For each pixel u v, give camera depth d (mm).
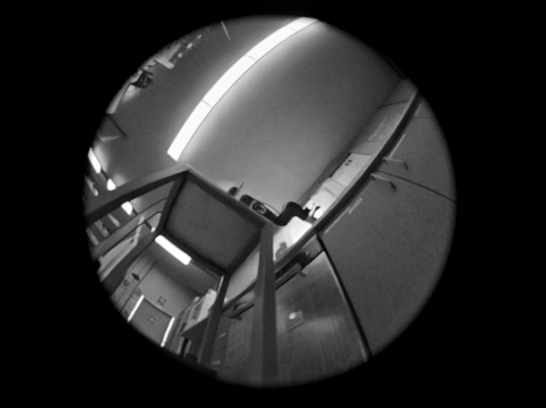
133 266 3040
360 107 2613
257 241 673
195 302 2139
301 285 504
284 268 660
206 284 4021
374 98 2513
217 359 490
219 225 687
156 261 3773
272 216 1205
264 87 2546
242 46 2193
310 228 690
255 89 2558
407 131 480
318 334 301
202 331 1008
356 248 436
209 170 3046
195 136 2825
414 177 362
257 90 2566
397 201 390
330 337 269
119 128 2530
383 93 2442
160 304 2872
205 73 2389
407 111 492
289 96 2606
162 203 3258
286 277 516
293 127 2801
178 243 694
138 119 2594
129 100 2375
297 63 2354
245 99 2622
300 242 696
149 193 3178
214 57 2260
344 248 482
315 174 3079
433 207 254
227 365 398
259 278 381
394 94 2163
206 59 2263
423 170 333
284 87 2545
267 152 2951
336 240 542
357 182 611
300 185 3148
